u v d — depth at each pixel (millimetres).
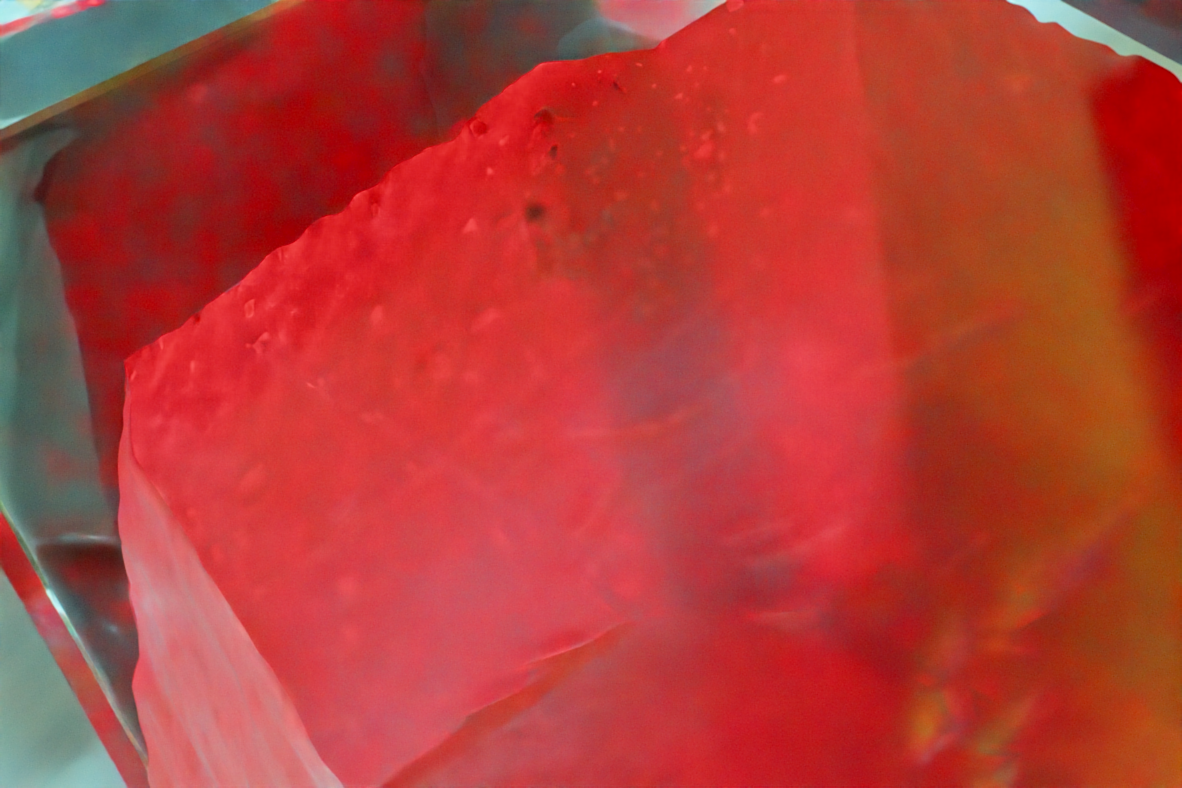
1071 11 147
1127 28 87
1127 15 80
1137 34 87
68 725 144
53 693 142
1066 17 147
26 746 143
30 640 140
